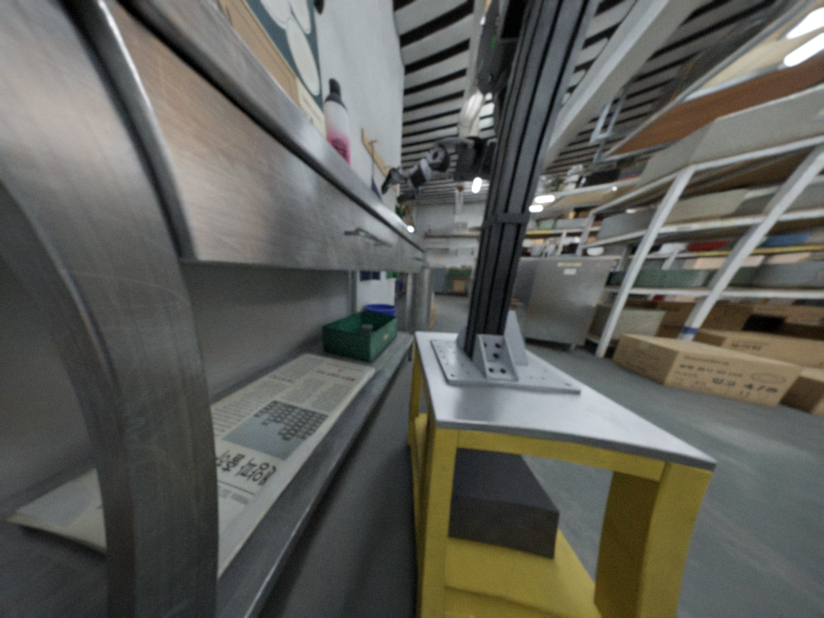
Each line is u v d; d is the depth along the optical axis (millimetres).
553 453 256
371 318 1257
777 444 942
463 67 1956
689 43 2050
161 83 135
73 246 120
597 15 1759
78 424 467
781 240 2388
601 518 562
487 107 2329
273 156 194
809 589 555
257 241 185
